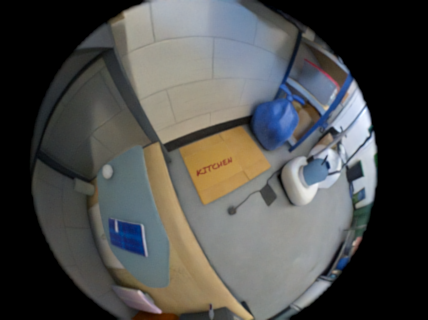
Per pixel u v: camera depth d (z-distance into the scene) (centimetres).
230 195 61.0
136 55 14.4
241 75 38.3
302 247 38.1
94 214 29.8
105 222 23.0
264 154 71.9
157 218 25.7
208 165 66.3
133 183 29.6
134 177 30.4
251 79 41.8
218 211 57.4
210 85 40.4
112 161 33.0
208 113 58.1
